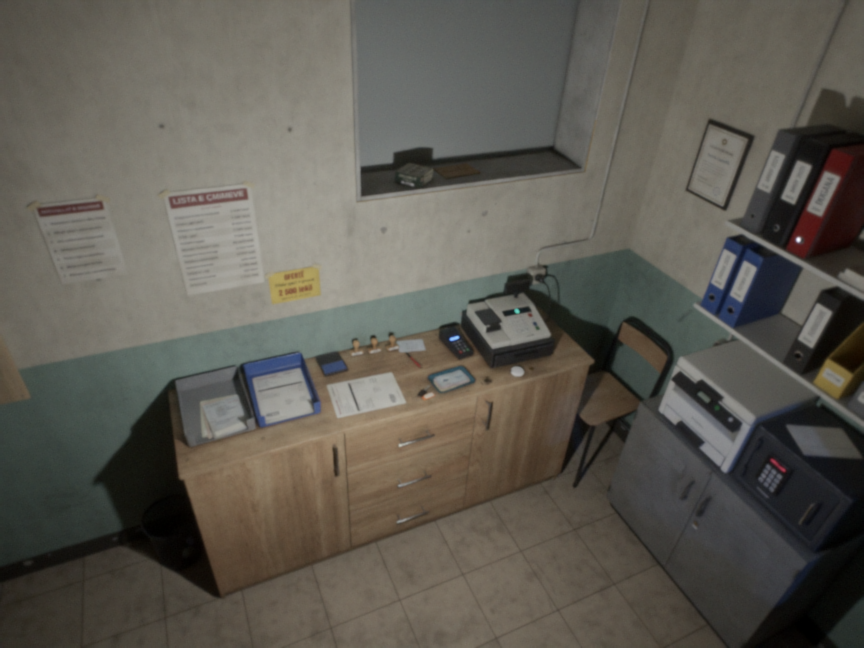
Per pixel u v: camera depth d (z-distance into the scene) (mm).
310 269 2404
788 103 2210
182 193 2020
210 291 2273
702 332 2824
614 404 3170
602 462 3428
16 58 1632
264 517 2422
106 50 1707
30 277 1972
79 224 1939
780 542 2158
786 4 2141
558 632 2603
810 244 1956
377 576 2775
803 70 2135
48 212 1880
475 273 2802
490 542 2956
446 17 2322
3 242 1878
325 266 2431
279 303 2439
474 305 2801
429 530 2995
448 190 2474
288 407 2390
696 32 2508
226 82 1886
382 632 2564
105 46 1701
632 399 3211
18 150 1755
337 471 2386
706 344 2817
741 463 2312
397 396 2482
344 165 2214
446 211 2529
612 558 2918
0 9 1561
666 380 3119
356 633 2554
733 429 2245
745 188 2450
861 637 2399
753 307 2283
